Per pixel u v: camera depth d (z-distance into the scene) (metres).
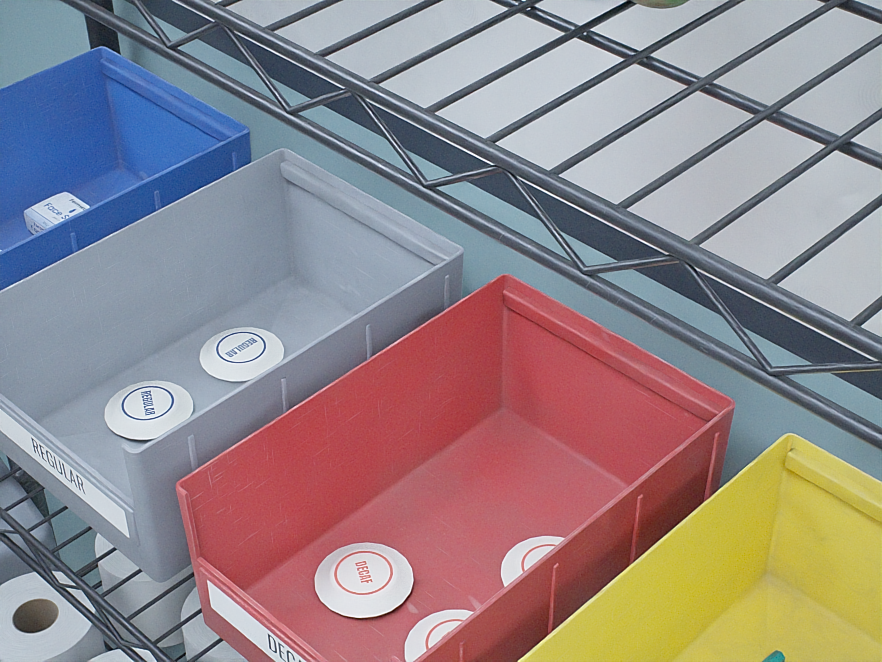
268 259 1.184
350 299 1.169
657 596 0.857
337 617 0.943
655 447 0.990
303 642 0.849
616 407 1.000
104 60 1.265
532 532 0.997
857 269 0.882
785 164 0.884
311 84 1.182
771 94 0.868
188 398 1.093
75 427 1.079
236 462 0.899
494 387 1.071
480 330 1.027
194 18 1.257
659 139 0.946
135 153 1.307
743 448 1.022
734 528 0.897
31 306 1.033
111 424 1.073
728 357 0.451
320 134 0.548
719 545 0.891
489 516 1.008
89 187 1.314
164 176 1.122
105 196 1.303
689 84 0.525
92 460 1.053
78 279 1.053
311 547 0.987
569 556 0.844
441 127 0.497
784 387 0.440
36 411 1.076
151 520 0.930
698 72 0.898
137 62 1.356
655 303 1.018
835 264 0.892
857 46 0.812
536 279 1.096
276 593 0.958
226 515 0.913
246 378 1.110
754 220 0.921
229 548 0.929
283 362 0.953
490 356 1.050
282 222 1.178
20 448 1.022
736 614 0.943
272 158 1.140
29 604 1.455
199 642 1.412
